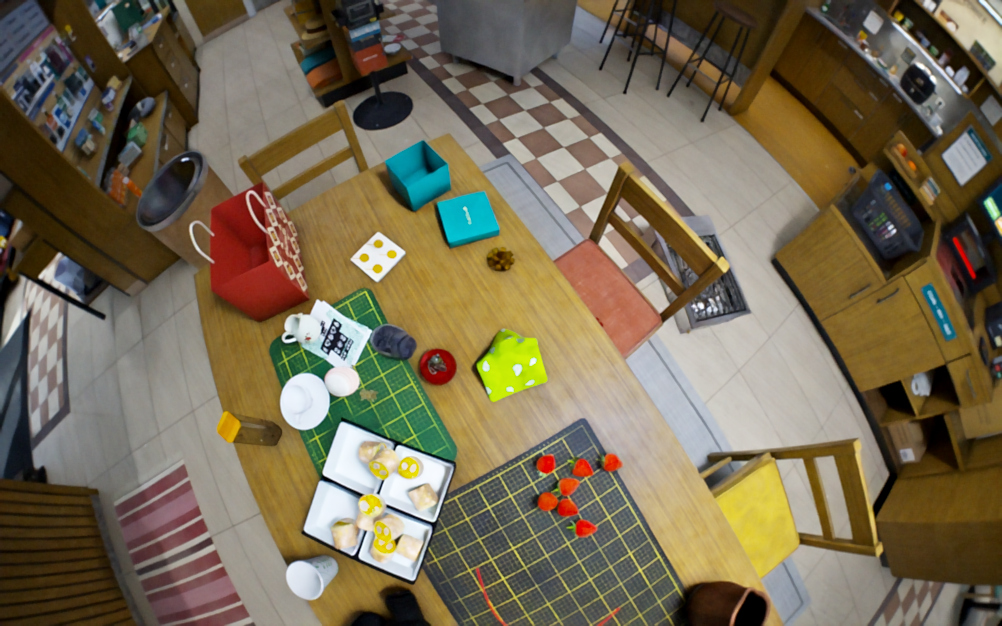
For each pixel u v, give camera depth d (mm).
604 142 2040
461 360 777
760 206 1907
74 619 504
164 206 1093
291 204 1866
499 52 1986
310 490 666
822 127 2361
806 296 1544
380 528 589
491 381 732
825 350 1555
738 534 841
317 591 523
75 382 1420
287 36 2725
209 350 774
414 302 825
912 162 939
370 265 850
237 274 759
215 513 1250
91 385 1425
